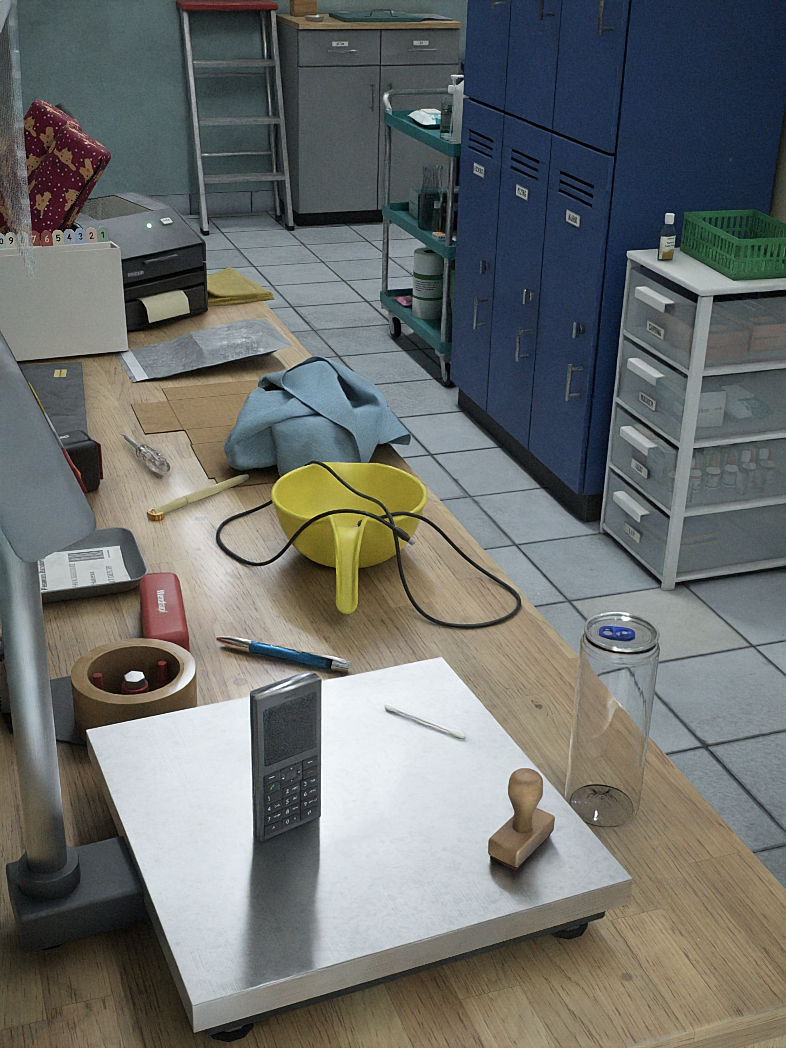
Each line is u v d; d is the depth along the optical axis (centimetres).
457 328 408.2
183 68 615.6
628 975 88.8
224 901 86.3
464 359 405.9
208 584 135.7
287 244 598.9
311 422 156.5
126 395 183.3
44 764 83.8
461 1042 83.4
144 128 621.0
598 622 99.7
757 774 252.3
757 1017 86.4
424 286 454.9
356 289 537.5
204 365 190.5
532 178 347.4
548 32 328.1
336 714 105.8
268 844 91.5
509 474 375.5
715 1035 85.8
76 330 194.6
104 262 192.8
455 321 409.1
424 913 85.8
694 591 316.6
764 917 94.2
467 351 402.8
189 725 103.9
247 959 81.8
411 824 93.8
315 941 83.3
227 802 95.5
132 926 91.7
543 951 90.6
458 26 607.7
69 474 68.5
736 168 319.2
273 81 631.5
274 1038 83.2
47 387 180.3
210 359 191.2
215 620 129.2
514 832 90.5
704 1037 85.5
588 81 312.1
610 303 323.3
